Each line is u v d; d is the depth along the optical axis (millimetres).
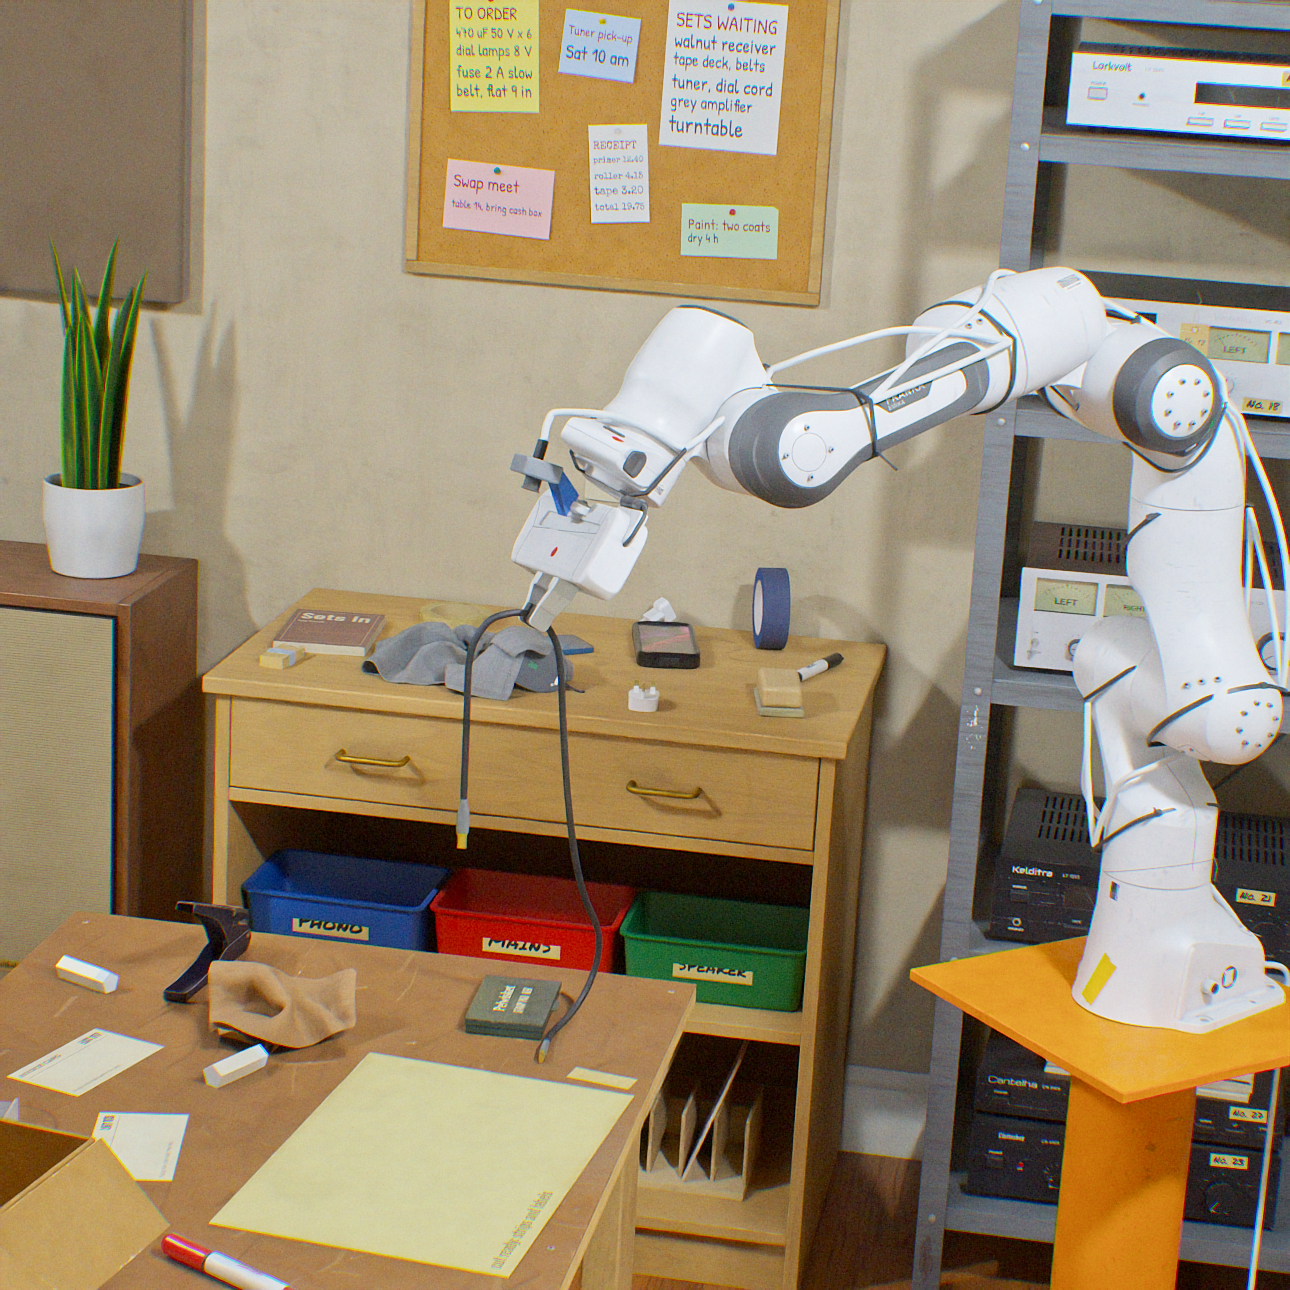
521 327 4257
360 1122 2485
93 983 2730
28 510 4461
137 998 2723
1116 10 3547
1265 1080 4008
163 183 4248
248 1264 2233
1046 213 4068
